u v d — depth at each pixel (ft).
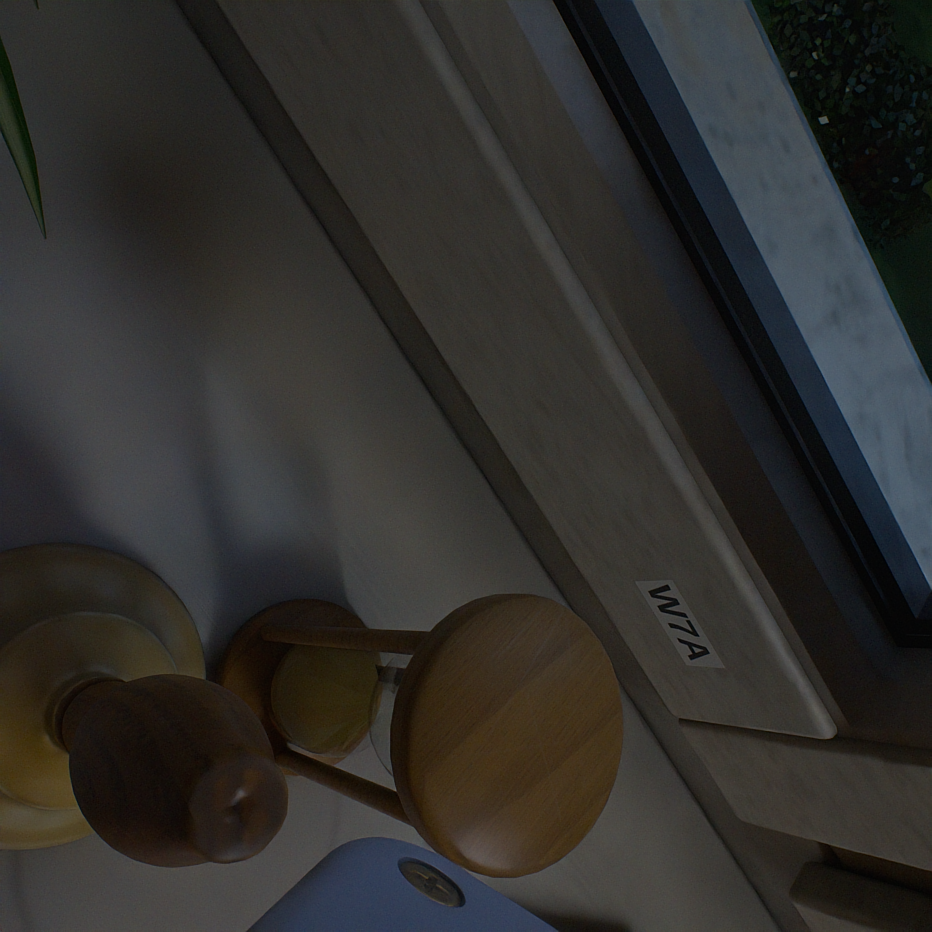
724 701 0.869
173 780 0.310
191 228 0.859
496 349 0.772
